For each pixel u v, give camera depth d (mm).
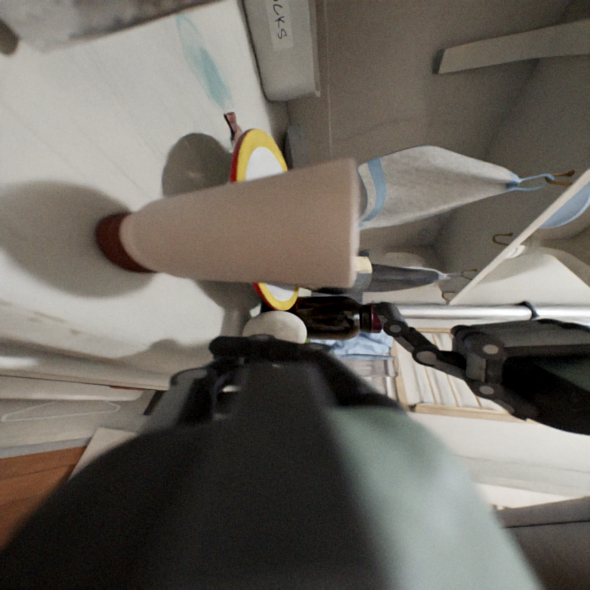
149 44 121
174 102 139
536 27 338
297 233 62
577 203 364
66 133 84
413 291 1101
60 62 82
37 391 268
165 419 69
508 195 435
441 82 403
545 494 569
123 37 106
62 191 82
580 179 309
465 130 467
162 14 58
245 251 70
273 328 199
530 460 761
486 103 424
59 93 82
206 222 69
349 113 458
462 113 441
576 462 740
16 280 70
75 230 86
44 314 78
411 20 342
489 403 896
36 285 75
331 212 58
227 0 209
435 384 978
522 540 151
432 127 467
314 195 59
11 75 70
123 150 106
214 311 181
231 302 209
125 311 106
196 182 160
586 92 296
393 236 768
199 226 70
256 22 250
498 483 612
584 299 1030
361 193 625
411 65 387
